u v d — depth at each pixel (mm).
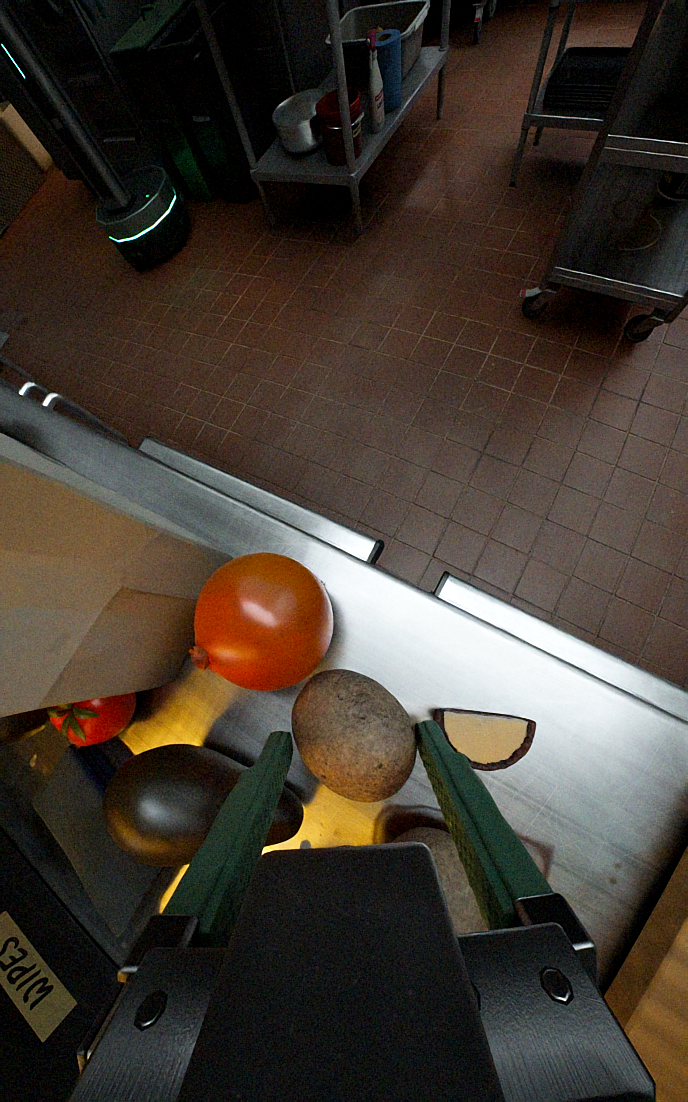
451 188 1414
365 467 1203
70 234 2076
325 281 1441
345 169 1248
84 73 1320
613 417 1052
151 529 147
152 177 1529
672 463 984
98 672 152
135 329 1666
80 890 203
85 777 196
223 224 1705
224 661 138
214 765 165
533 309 1141
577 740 164
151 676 191
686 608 899
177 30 1200
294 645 141
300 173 1304
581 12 1513
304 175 1303
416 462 1167
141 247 1626
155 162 1610
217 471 331
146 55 1198
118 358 1641
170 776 148
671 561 932
